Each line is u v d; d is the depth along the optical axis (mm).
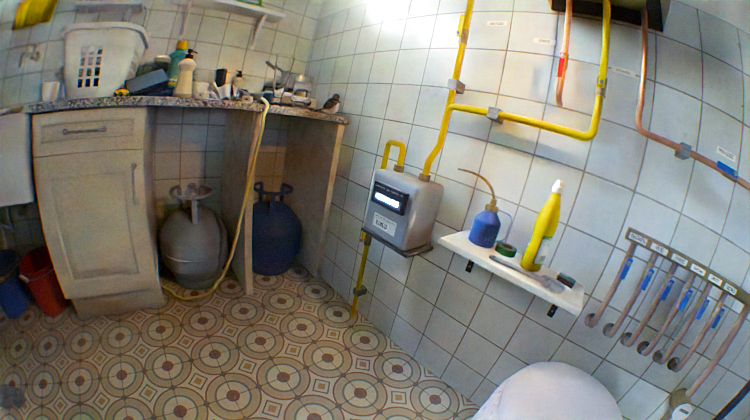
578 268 567
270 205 1207
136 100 516
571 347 570
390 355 1001
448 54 778
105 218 559
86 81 398
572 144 556
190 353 710
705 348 254
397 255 1024
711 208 283
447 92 803
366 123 1085
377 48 1001
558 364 525
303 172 1417
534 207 650
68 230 443
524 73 616
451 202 838
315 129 1303
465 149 784
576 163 555
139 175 624
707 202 292
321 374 834
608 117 474
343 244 1265
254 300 1112
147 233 700
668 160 370
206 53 988
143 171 637
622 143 458
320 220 1326
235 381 686
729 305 216
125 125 533
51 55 328
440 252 883
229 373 707
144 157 643
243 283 1143
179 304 905
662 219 395
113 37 382
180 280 997
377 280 1117
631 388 411
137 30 446
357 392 792
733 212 227
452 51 766
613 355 474
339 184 1248
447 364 885
